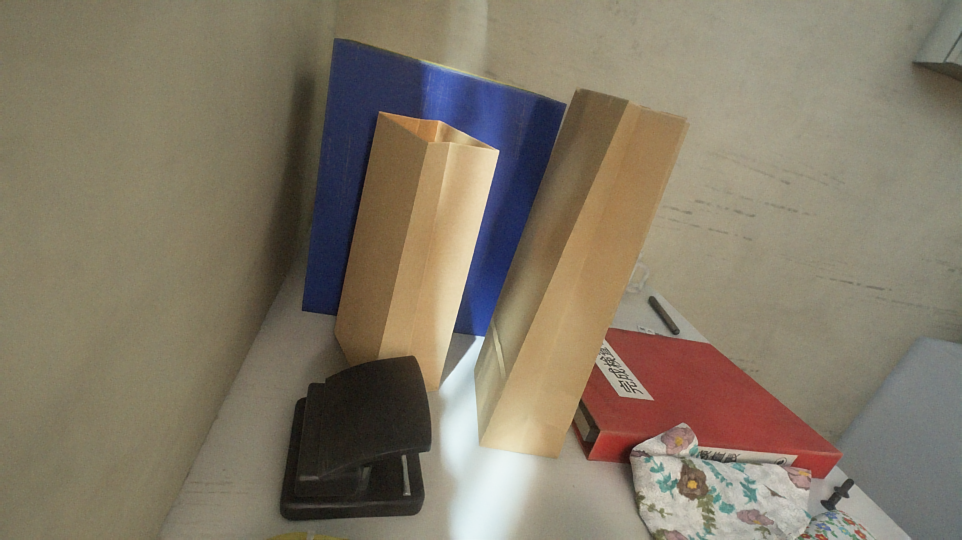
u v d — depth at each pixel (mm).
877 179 959
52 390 165
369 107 474
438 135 484
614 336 670
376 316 434
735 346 1112
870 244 1033
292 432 380
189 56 226
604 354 605
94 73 157
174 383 283
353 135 483
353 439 337
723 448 485
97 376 193
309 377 465
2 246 131
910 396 1186
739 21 779
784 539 389
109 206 180
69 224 158
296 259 681
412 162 373
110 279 190
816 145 904
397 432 339
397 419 350
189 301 284
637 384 552
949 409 1106
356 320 479
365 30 705
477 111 491
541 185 451
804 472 479
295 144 537
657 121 335
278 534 319
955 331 1203
